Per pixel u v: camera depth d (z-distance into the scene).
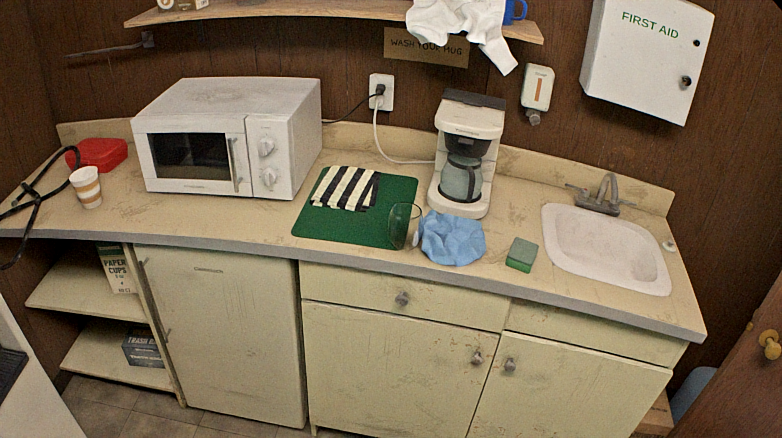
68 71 1.483
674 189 1.301
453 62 1.239
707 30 0.783
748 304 1.497
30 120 1.534
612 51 0.955
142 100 1.558
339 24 1.225
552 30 1.062
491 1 0.929
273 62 1.370
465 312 1.312
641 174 1.312
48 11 1.274
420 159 1.519
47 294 1.819
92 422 2.081
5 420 1.371
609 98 1.064
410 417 1.734
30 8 1.262
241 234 1.305
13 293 1.732
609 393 1.385
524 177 1.457
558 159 1.367
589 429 1.535
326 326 1.491
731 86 0.948
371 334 1.470
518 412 1.567
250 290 1.459
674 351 1.206
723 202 1.252
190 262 1.424
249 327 1.588
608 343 1.267
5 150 1.469
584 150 1.327
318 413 1.852
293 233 1.294
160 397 2.143
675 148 1.193
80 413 2.109
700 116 1.073
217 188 1.382
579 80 1.147
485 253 1.241
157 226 1.350
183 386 1.950
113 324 2.239
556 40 1.082
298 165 1.339
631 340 1.232
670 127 1.148
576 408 1.477
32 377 1.466
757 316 0.994
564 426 1.559
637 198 1.365
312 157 1.455
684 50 0.860
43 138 1.638
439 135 1.310
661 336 1.185
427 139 1.453
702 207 1.303
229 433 2.032
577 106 1.222
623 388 1.351
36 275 1.840
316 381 1.708
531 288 1.168
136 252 1.438
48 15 1.288
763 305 0.966
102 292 1.800
